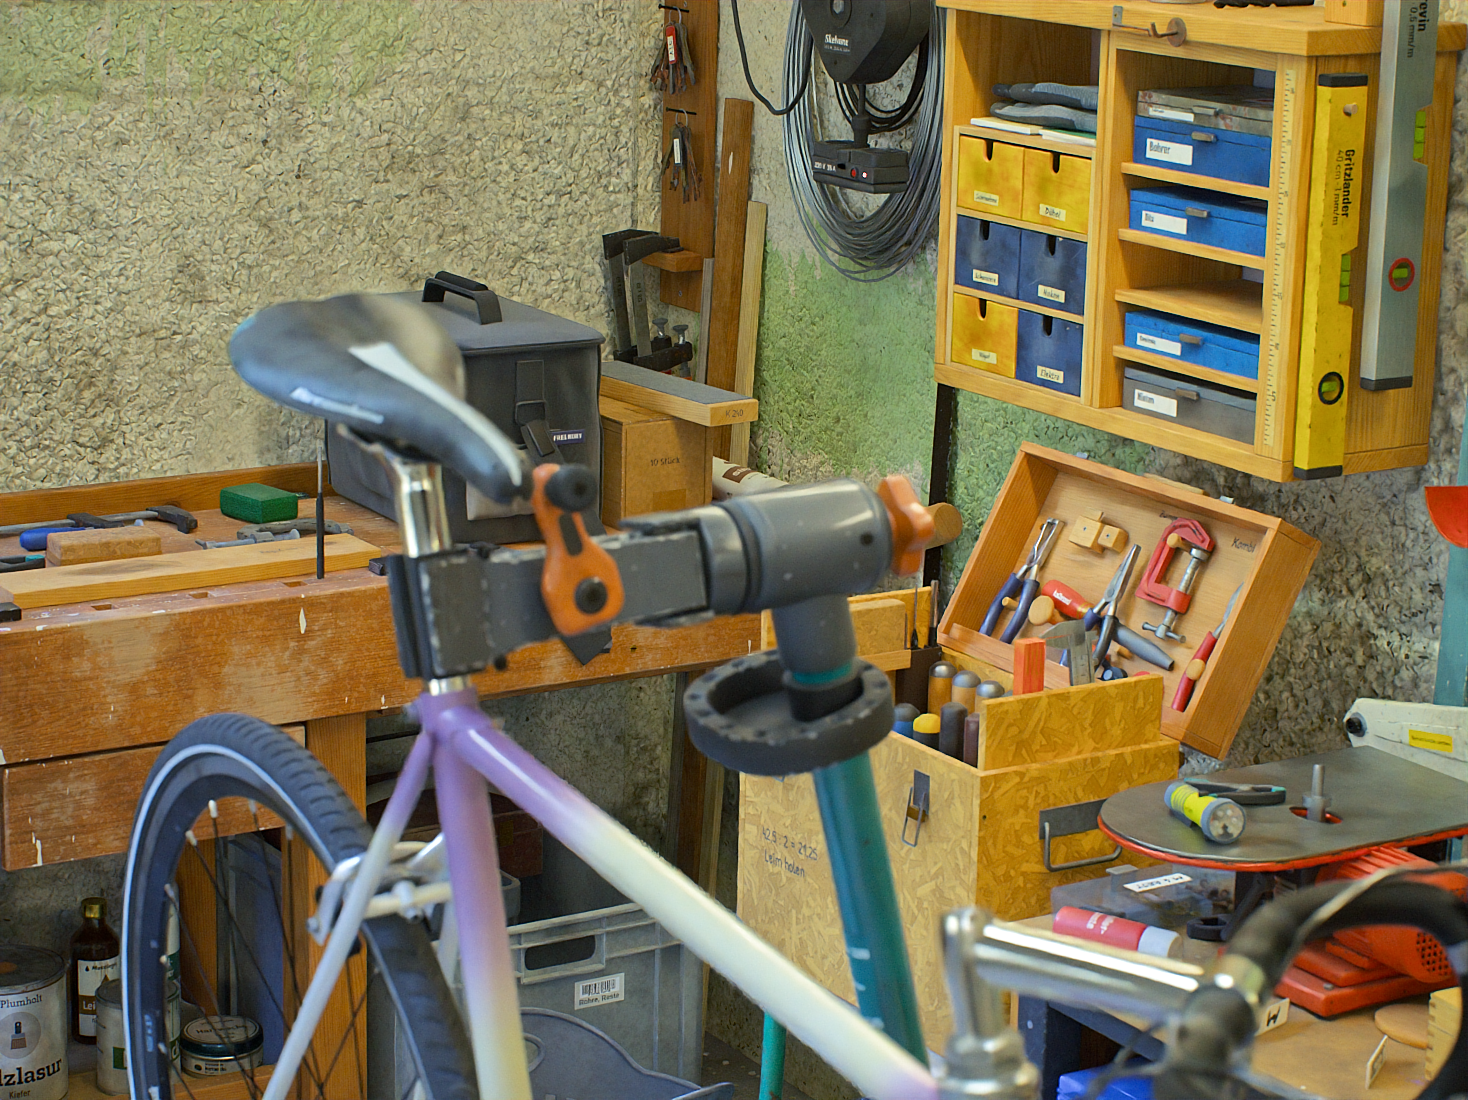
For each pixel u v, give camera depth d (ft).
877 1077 5.055
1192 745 11.191
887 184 13.416
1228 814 9.948
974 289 12.529
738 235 14.971
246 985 14.698
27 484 14.206
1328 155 10.881
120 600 12.510
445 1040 6.643
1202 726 11.197
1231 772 10.639
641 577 6.452
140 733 12.424
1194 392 11.603
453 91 14.873
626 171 15.418
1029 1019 10.613
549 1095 13.694
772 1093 12.159
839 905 6.990
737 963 5.403
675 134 15.127
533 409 13.377
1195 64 11.871
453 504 13.331
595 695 15.915
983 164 12.395
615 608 6.306
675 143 15.132
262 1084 13.306
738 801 15.637
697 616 6.528
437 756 6.343
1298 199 10.961
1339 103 10.860
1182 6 11.572
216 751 7.469
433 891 6.744
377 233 14.812
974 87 12.540
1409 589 11.677
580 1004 13.683
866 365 14.366
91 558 12.968
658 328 15.550
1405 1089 9.442
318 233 14.668
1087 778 10.981
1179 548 11.781
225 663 12.546
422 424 6.125
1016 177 12.234
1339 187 10.934
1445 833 10.153
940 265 12.673
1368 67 10.996
